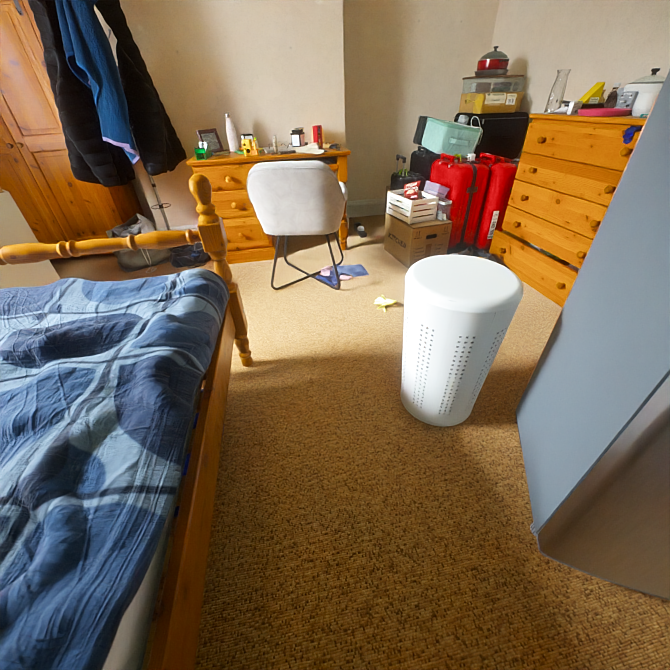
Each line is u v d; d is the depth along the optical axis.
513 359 1.530
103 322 0.905
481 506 0.988
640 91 1.521
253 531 0.953
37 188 2.363
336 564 0.877
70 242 1.091
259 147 2.614
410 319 1.048
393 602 0.805
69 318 0.934
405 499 1.015
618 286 0.675
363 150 3.100
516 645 0.731
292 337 1.731
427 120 2.557
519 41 2.474
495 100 2.322
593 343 0.740
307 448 1.177
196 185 1.042
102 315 0.945
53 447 0.551
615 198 0.740
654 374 0.530
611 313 0.686
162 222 2.812
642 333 0.577
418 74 2.817
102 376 0.710
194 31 2.141
